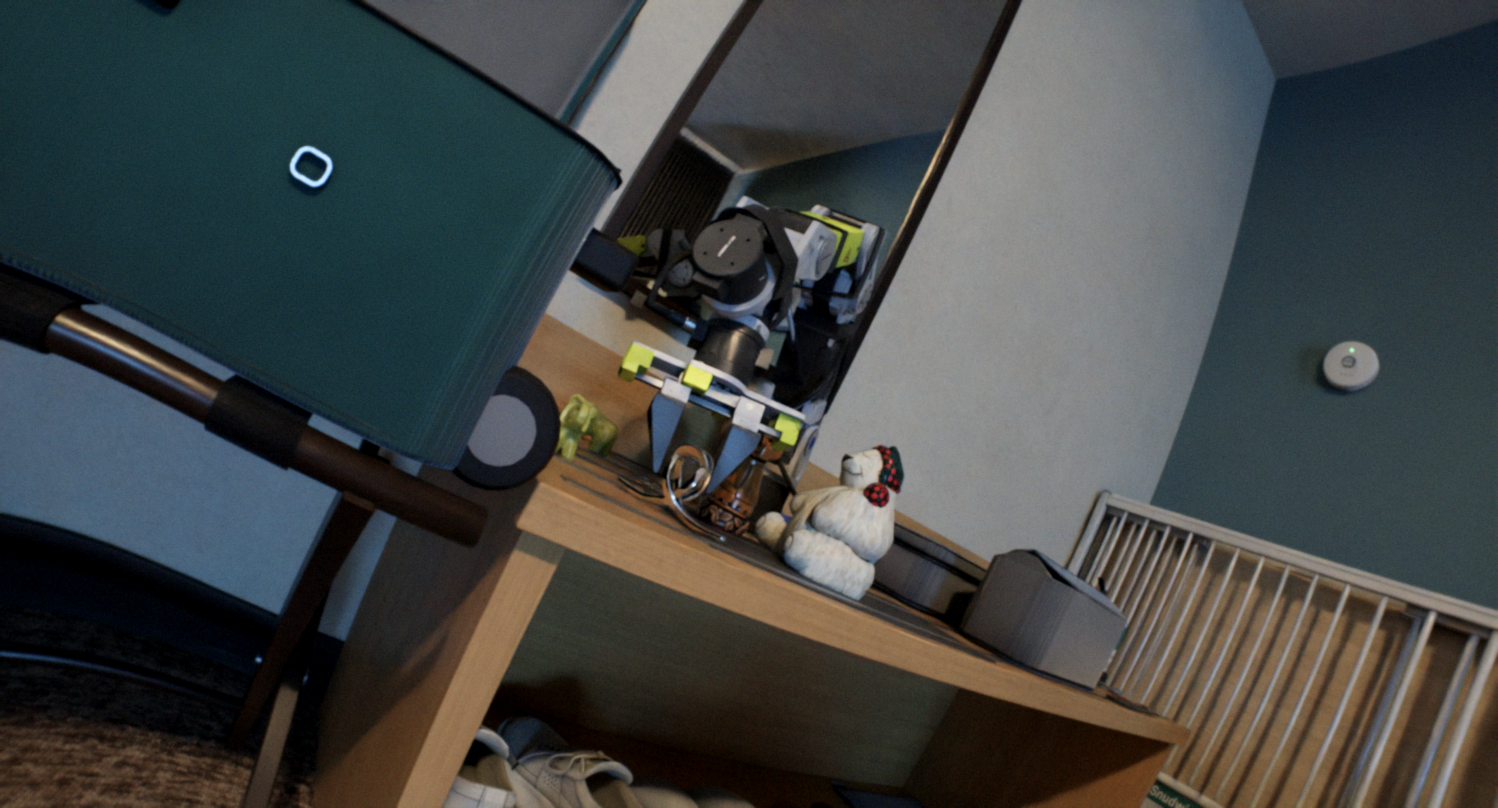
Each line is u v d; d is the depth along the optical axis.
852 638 0.550
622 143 0.928
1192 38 1.571
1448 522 1.134
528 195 0.340
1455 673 0.891
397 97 0.299
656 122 0.944
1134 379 1.605
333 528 0.329
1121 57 1.416
